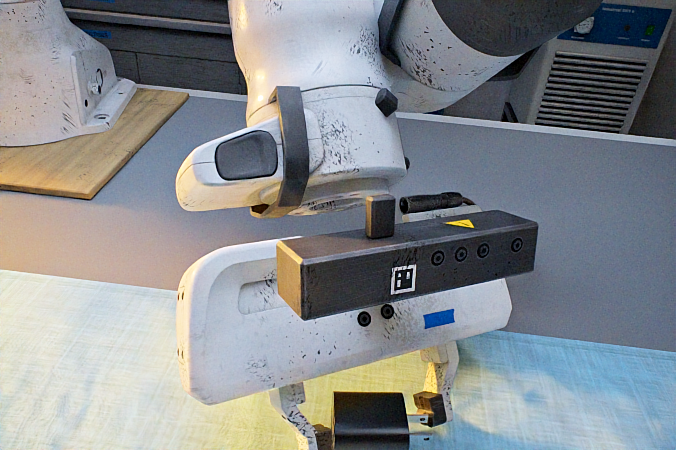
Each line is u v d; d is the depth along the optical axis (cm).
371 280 21.5
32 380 32.6
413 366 35.7
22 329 36.0
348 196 28.8
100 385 32.7
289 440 30.4
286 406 26.8
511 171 61.2
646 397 34.8
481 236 23.6
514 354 37.2
